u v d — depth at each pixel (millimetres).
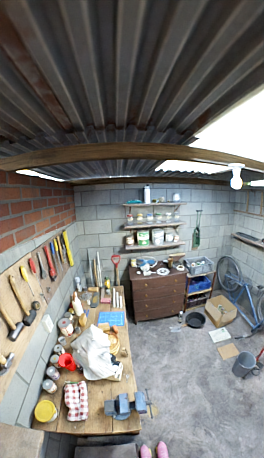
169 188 2053
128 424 369
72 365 619
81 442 467
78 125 490
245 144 643
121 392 541
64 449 325
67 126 479
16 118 330
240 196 2166
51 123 443
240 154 797
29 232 798
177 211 2148
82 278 1961
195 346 1519
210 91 304
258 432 411
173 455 406
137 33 141
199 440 489
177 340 1655
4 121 340
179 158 696
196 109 408
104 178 1765
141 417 732
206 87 306
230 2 70
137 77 290
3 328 399
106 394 522
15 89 209
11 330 442
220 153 726
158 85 300
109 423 367
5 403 235
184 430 591
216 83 269
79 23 107
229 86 263
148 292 1852
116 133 574
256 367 1013
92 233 1991
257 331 1508
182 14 101
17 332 437
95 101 356
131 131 611
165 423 669
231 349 1346
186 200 2137
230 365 1147
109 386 572
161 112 472
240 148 701
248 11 71
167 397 917
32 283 723
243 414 601
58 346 747
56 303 1024
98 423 360
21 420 246
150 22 130
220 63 211
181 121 516
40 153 569
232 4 71
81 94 335
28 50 127
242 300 2097
